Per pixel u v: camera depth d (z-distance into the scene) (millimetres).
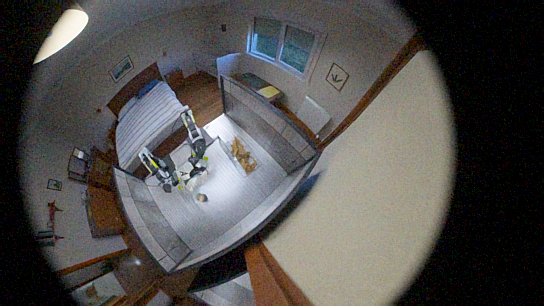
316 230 261
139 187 841
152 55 1406
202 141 771
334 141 799
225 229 905
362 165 238
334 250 113
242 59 2160
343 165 413
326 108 1476
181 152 1188
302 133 647
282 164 1100
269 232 570
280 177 1101
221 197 1027
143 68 1507
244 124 1201
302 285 78
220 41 2006
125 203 480
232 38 1720
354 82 672
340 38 368
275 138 936
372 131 230
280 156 1043
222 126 1310
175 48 1710
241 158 1088
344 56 532
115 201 1402
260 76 2233
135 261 809
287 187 725
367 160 214
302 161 816
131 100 1701
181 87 2711
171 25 984
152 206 853
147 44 1030
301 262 167
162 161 999
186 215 940
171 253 512
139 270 699
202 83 2731
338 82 932
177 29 1195
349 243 89
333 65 797
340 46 464
